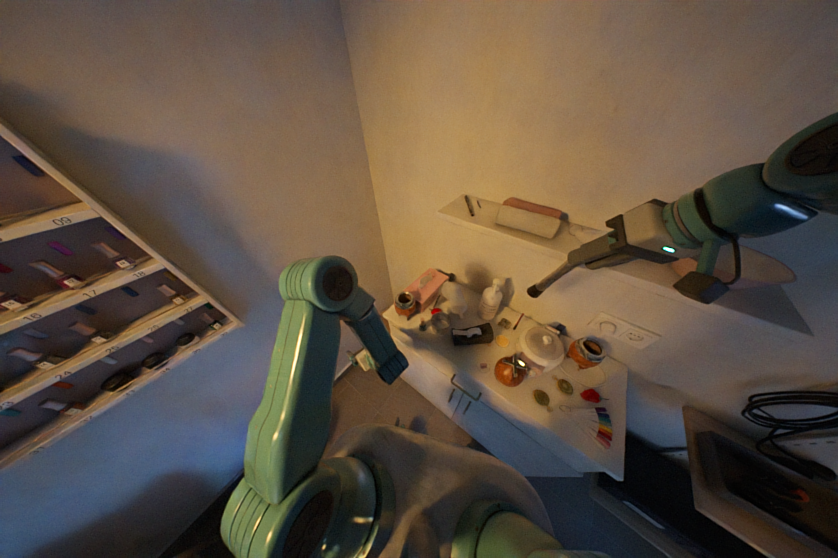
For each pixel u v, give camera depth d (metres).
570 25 0.386
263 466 0.245
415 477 0.418
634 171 0.445
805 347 0.444
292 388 0.266
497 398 0.683
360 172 0.903
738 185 0.194
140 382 0.558
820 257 0.369
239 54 0.499
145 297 0.538
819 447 0.531
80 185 0.393
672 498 0.746
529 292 0.521
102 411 0.520
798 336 0.327
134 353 0.566
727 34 0.307
